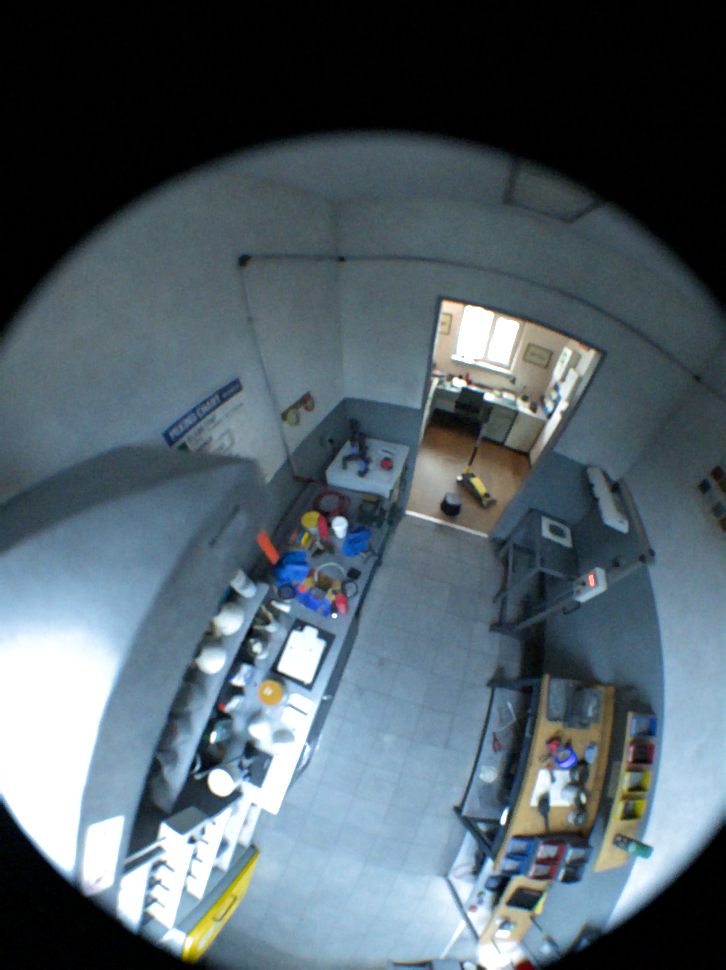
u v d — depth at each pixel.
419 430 1.787
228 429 0.818
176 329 0.420
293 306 0.787
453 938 0.628
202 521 0.297
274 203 0.314
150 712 0.245
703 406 0.500
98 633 0.183
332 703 1.827
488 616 2.197
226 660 0.728
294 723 1.010
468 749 1.629
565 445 1.393
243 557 0.413
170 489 0.262
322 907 0.878
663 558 0.877
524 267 0.599
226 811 0.779
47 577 0.140
